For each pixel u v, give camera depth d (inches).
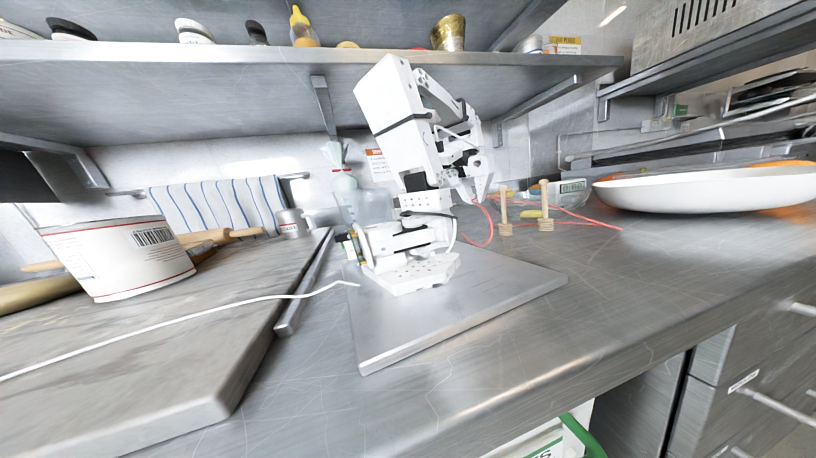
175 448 3.05
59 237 7.34
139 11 16.56
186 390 3.38
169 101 14.52
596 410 13.83
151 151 21.52
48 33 17.25
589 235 9.61
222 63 11.68
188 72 11.98
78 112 14.26
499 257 7.66
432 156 6.63
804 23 19.83
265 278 8.45
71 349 5.16
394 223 7.09
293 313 5.77
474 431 2.97
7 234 20.04
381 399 3.34
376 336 4.35
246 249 16.04
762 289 4.78
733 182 8.42
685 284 5.10
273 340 5.25
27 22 16.17
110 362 4.41
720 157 17.81
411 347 4.02
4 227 19.87
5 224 19.85
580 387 3.52
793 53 27.16
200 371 3.76
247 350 4.21
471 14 21.64
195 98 14.61
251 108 17.14
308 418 3.21
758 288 4.72
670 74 27.96
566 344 3.87
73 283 10.13
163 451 3.04
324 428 3.03
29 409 3.46
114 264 8.06
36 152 19.33
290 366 4.31
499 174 33.95
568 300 5.14
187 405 3.13
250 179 22.37
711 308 4.30
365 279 7.43
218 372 3.67
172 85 12.90
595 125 37.13
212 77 12.70
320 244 14.51
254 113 18.07
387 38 23.29
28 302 8.72
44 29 16.88
